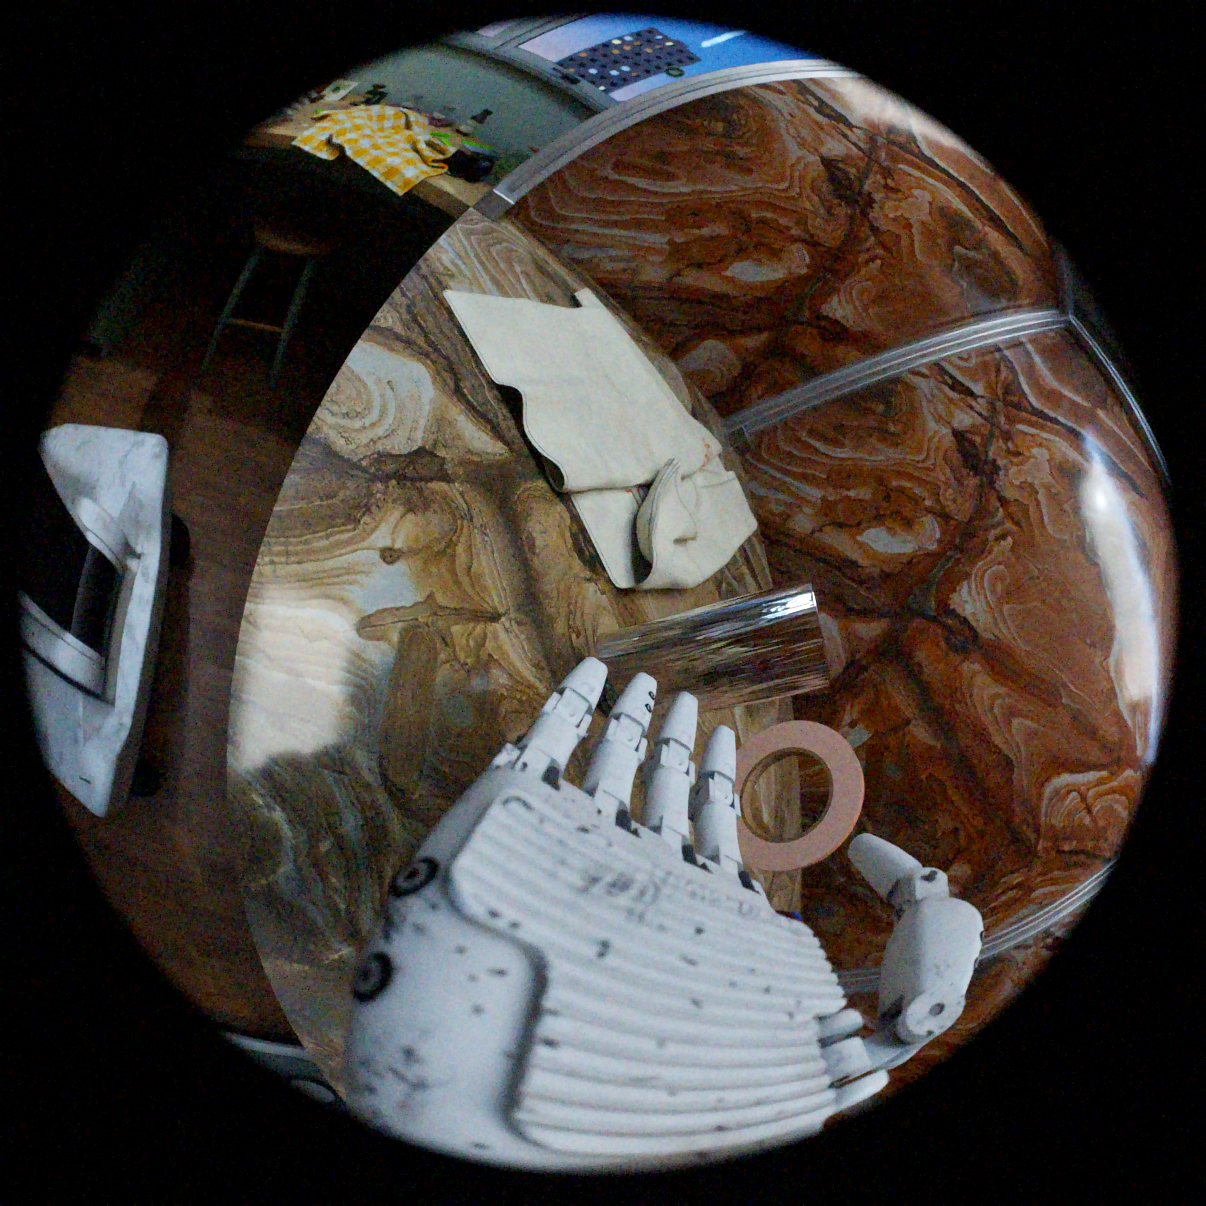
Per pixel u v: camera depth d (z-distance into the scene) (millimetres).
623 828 82
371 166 246
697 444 489
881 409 585
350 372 170
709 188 334
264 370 733
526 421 263
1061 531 311
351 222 507
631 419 380
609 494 329
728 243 421
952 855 329
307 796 111
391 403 189
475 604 203
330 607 143
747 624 186
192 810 403
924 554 498
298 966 70
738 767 332
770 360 630
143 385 385
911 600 500
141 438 251
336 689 136
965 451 461
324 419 155
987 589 411
